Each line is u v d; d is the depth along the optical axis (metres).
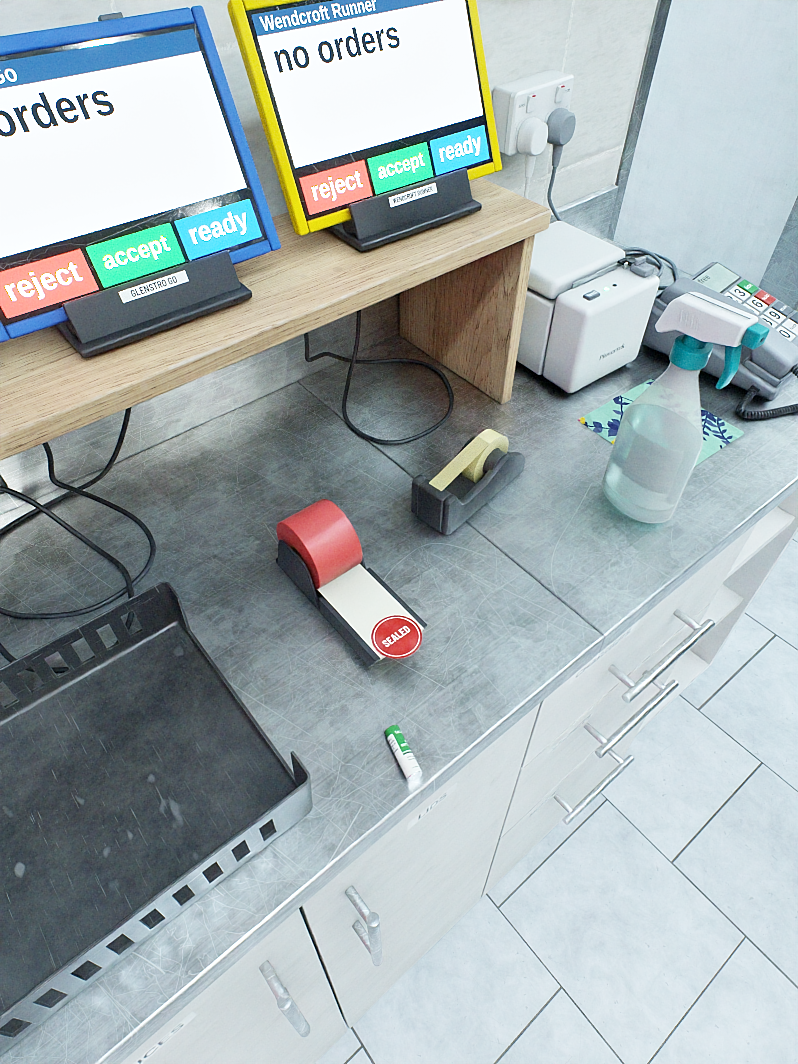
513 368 0.919
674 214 2.793
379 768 0.611
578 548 0.780
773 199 2.487
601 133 1.128
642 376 0.996
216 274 0.618
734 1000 1.258
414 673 0.674
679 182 2.717
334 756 0.619
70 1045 0.485
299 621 0.715
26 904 0.539
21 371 0.567
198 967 0.514
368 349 1.044
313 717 0.644
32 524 0.807
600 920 1.339
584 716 0.905
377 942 0.663
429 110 0.709
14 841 0.570
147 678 0.668
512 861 1.253
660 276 1.184
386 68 0.674
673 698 1.523
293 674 0.674
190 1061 0.642
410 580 0.751
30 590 0.744
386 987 1.146
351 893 0.647
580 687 0.791
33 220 0.542
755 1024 1.236
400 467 0.873
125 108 0.558
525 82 0.940
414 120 0.703
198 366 0.588
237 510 0.821
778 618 1.801
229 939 0.525
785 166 2.410
